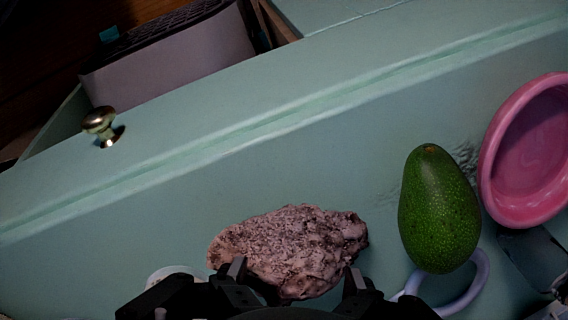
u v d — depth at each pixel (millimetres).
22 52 869
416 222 258
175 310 177
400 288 346
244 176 275
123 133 344
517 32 272
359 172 287
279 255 260
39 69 895
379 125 273
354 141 276
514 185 304
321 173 283
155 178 270
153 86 599
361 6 422
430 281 349
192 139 281
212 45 592
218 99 328
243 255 259
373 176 290
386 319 191
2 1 679
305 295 264
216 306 196
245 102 303
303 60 337
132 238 285
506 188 303
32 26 847
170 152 279
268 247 262
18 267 283
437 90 268
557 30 260
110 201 270
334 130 270
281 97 289
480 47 270
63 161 345
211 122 294
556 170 305
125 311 148
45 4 832
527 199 310
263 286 266
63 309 307
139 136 323
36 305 302
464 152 293
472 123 283
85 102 725
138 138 320
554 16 271
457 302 359
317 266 262
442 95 270
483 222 328
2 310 301
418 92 267
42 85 913
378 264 328
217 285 191
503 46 262
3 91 899
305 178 283
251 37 678
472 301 375
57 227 272
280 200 287
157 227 283
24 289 293
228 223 290
